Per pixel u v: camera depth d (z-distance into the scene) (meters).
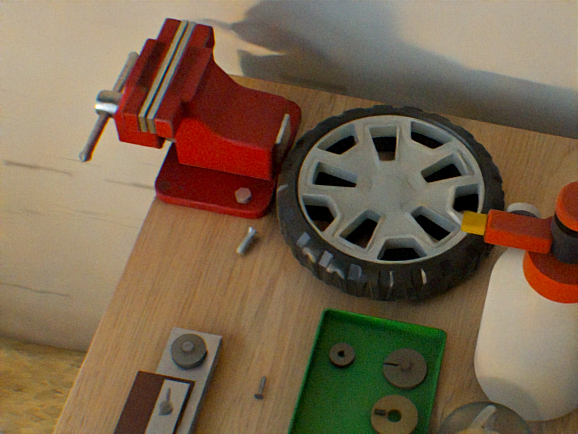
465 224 0.928
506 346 0.993
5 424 1.976
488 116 1.362
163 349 1.092
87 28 1.355
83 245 1.763
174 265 1.150
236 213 1.187
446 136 1.232
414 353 1.107
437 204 1.177
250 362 1.093
